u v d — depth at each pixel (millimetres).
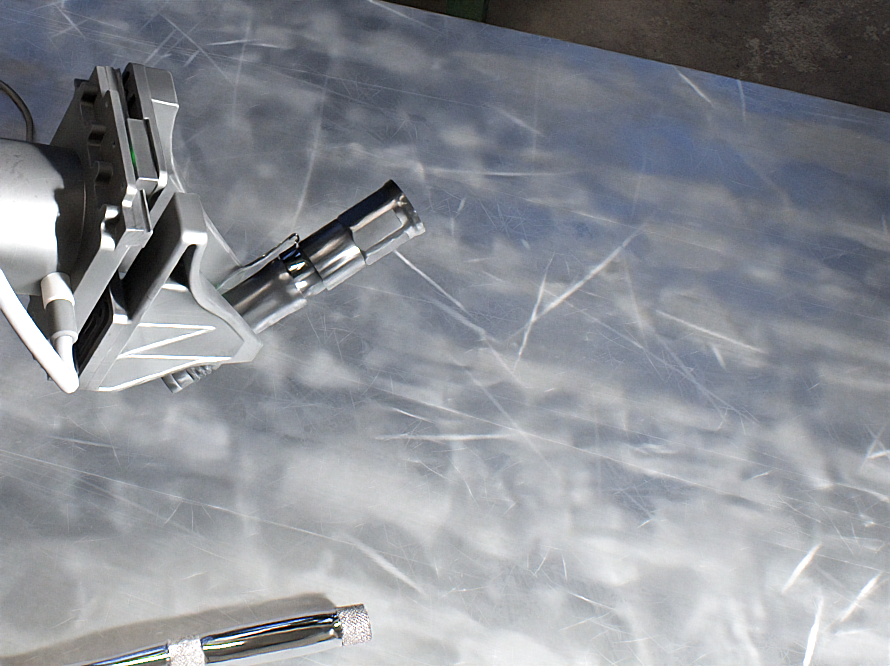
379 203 627
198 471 704
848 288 756
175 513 690
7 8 931
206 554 675
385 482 695
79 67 893
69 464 710
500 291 767
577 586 654
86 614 657
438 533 676
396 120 852
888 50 2048
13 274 541
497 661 633
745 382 722
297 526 682
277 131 850
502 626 644
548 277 772
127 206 526
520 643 638
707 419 709
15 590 667
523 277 772
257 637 622
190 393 734
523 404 720
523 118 848
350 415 721
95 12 925
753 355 732
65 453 714
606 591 652
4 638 651
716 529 669
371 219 624
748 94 853
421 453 705
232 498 694
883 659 621
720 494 681
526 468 696
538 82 867
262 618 652
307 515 686
